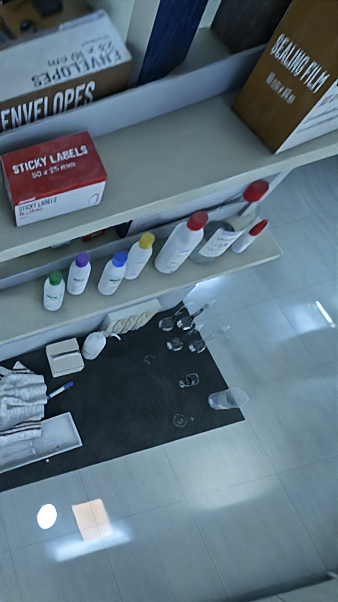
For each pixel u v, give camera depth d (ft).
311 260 6.321
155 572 5.116
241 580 4.946
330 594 4.320
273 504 5.189
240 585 4.929
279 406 5.610
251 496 5.260
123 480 5.572
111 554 5.266
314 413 5.508
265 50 1.019
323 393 5.583
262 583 4.902
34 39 1.164
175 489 5.430
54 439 3.191
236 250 2.061
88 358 3.370
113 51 1.094
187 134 1.194
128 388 3.261
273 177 1.842
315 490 5.173
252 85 1.097
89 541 5.361
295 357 5.818
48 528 5.496
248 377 5.818
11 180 1.066
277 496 5.215
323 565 4.874
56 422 3.238
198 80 1.143
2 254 1.160
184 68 1.294
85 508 5.516
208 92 1.202
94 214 1.140
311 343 5.856
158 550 5.200
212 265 2.075
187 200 1.169
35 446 3.194
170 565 5.119
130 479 5.563
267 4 1.103
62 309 2.116
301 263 6.329
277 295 6.199
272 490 5.248
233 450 5.495
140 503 5.433
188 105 1.231
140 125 1.235
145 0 0.990
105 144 1.229
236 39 1.246
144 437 3.103
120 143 1.221
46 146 1.091
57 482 5.697
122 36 5.595
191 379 3.210
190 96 1.196
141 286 2.094
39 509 5.603
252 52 1.102
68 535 5.427
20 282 2.204
